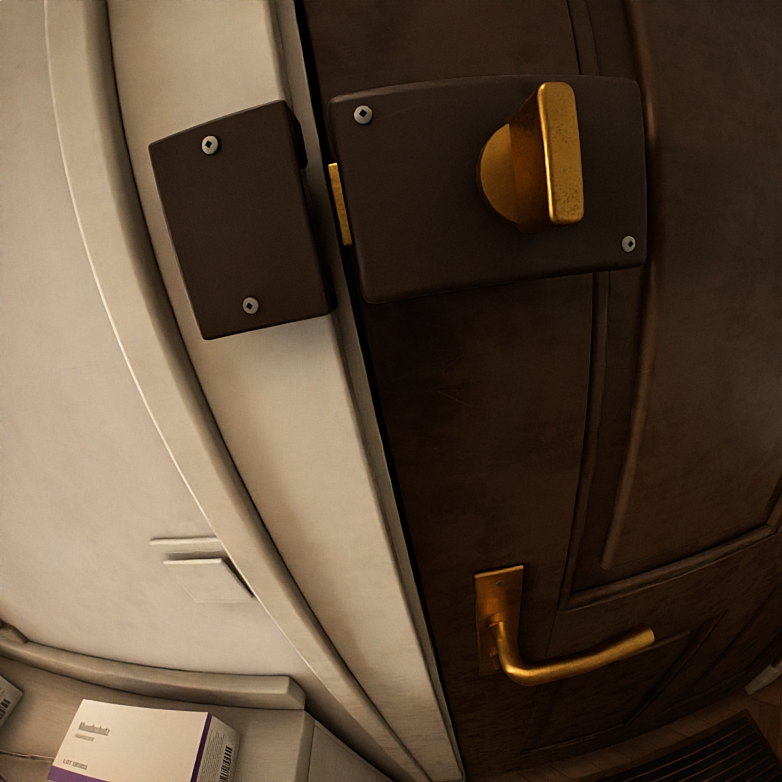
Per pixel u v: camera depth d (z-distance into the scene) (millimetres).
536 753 560
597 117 87
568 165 71
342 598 217
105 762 182
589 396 183
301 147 95
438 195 97
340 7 102
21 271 133
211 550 210
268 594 199
